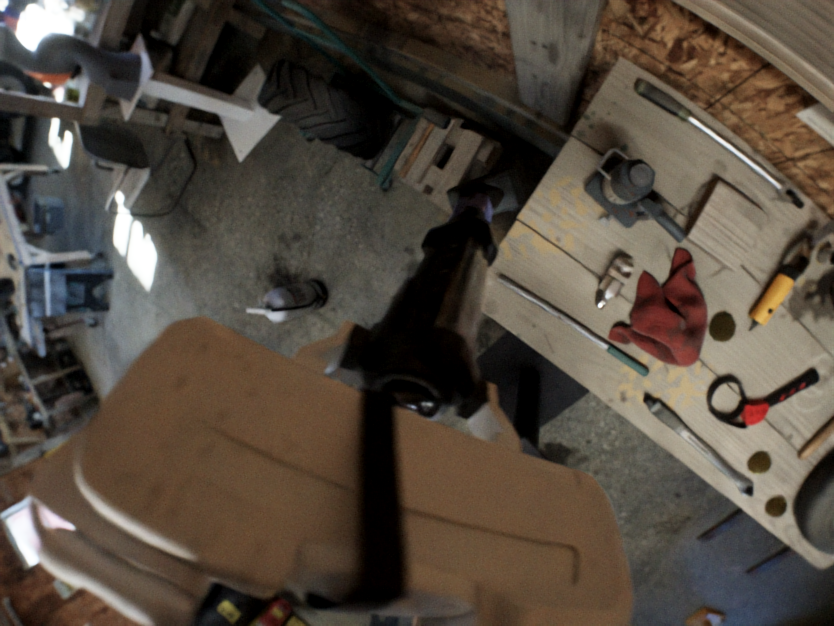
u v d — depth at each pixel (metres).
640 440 1.479
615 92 0.558
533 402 1.295
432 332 0.147
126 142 1.810
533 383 1.464
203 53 1.495
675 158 0.544
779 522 0.558
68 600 2.325
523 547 0.094
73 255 2.794
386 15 1.057
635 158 0.576
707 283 0.568
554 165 0.641
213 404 0.087
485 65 1.089
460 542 0.088
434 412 0.147
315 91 1.051
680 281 0.570
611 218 0.609
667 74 0.508
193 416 0.081
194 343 0.099
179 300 2.606
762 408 0.534
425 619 0.088
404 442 0.108
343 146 1.223
